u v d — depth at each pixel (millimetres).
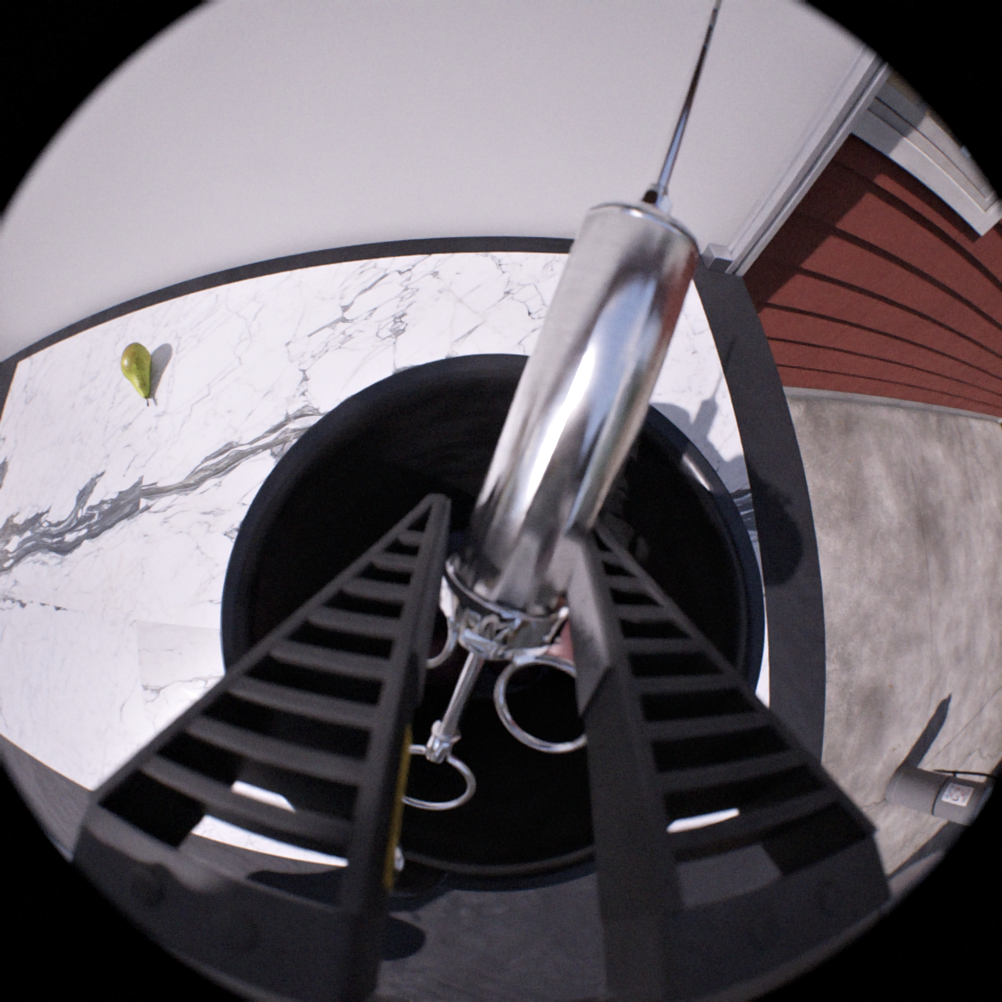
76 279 414
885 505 1382
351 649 61
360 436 234
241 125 306
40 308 421
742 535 217
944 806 665
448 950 327
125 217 358
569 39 263
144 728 369
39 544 405
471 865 169
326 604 61
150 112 223
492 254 573
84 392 476
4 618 356
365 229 539
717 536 226
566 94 340
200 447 471
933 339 898
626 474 274
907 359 1061
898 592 1288
